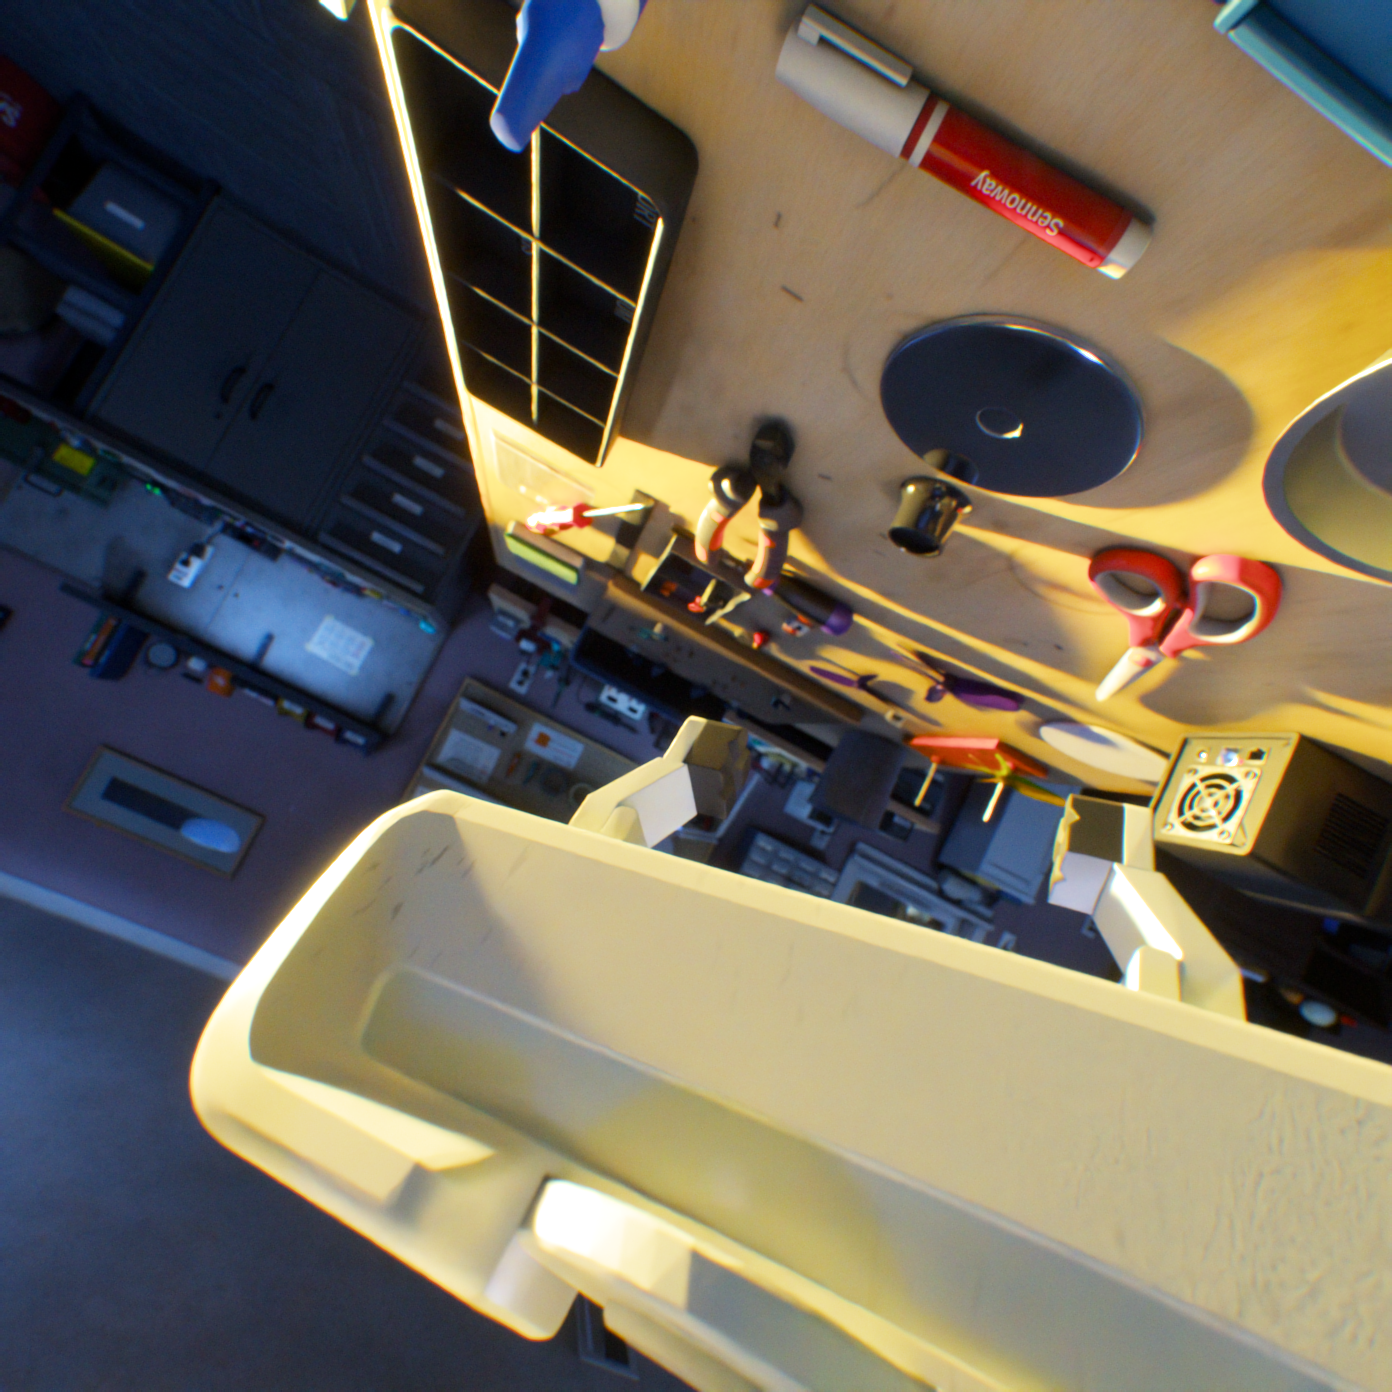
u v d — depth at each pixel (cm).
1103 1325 8.5
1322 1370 7.9
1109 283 22.2
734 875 13.5
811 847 321.5
